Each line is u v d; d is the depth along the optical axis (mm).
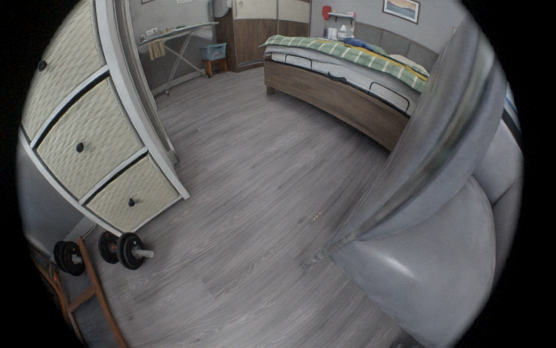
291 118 1168
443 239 128
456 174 54
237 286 477
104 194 366
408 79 488
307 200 719
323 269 513
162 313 351
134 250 424
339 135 1039
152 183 530
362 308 379
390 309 152
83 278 282
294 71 1056
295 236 610
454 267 88
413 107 565
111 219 425
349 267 224
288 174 819
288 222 652
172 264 507
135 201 499
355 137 1031
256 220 659
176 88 1876
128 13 489
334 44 718
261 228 636
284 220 658
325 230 620
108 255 381
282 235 615
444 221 145
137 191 488
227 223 648
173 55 1664
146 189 521
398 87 577
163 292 417
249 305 429
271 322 384
